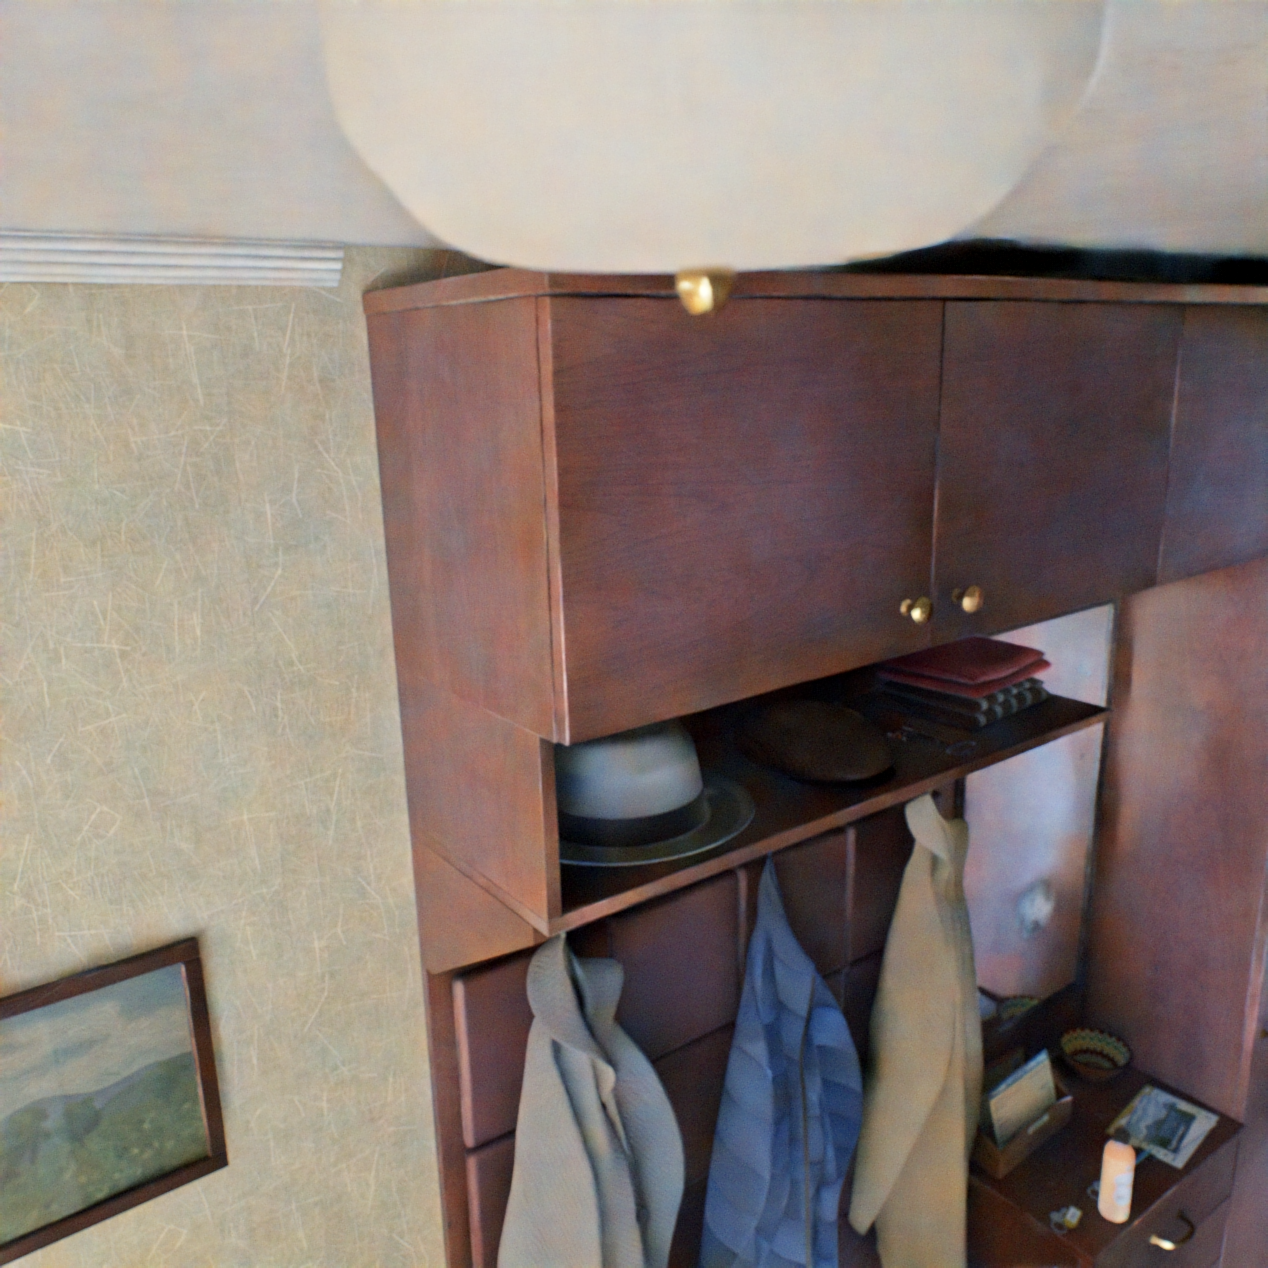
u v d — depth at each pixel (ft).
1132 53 1.620
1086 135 2.241
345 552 4.088
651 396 3.257
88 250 3.340
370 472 4.085
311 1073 4.434
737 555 3.590
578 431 3.128
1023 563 4.569
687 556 3.462
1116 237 4.373
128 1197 4.000
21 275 3.291
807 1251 5.692
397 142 1.072
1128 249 4.935
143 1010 3.927
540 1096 4.695
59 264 3.321
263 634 3.963
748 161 0.951
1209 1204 7.272
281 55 1.507
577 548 3.204
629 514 3.294
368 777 4.327
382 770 4.358
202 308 3.625
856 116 0.929
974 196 1.095
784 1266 5.784
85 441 3.495
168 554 3.713
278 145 2.112
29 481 3.423
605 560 3.273
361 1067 4.570
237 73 1.592
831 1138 5.789
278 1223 4.479
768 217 1.021
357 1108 4.598
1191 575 5.456
